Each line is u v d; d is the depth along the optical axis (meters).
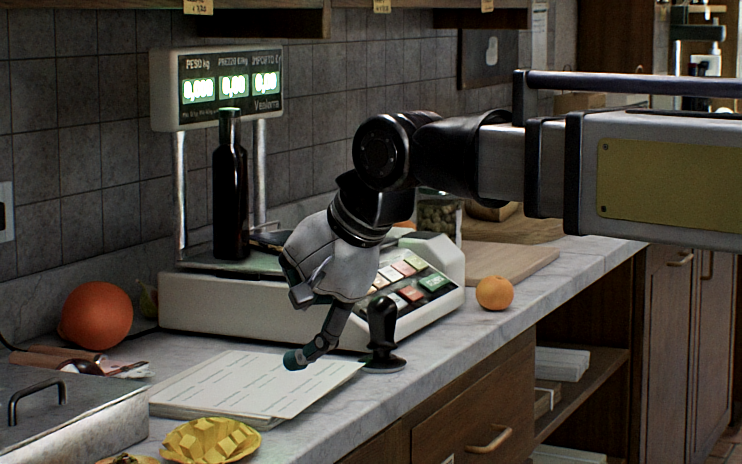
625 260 2.911
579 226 1.020
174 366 1.773
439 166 1.119
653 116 0.995
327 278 1.222
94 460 1.387
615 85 1.031
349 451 1.547
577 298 2.969
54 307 1.958
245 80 2.068
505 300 2.083
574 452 2.924
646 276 2.922
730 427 4.413
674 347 3.257
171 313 1.936
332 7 2.219
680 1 5.031
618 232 0.999
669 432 3.267
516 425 2.138
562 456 2.896
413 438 1.738
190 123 1.933
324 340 1.266
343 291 1.234
